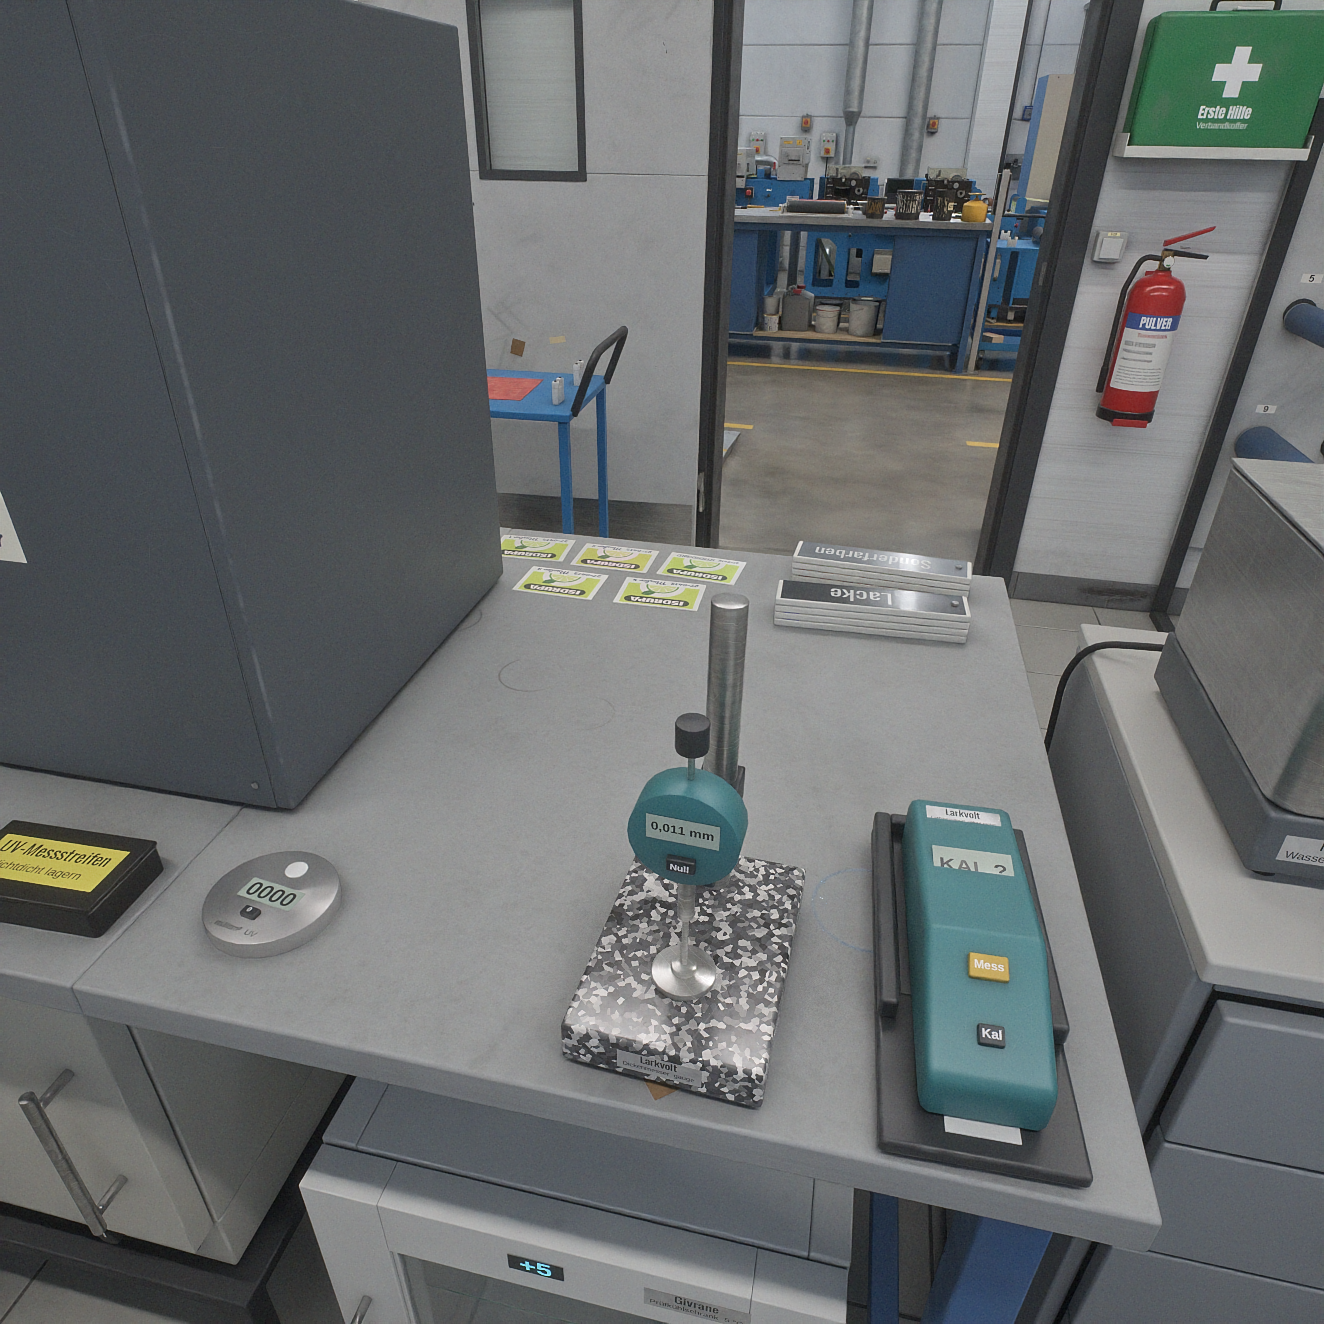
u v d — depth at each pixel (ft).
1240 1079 1.936
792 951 2.007
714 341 9.407
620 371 9.359
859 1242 4.202
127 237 1.673
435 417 2.871
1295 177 7.553
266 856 2.180
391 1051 1.777
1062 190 8.104
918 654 3.161
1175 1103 2.044
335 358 2.291
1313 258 7.868
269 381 2.047
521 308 9.189
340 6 2.135
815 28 29.865
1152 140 7.405
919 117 29.808
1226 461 8.823
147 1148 2.699
